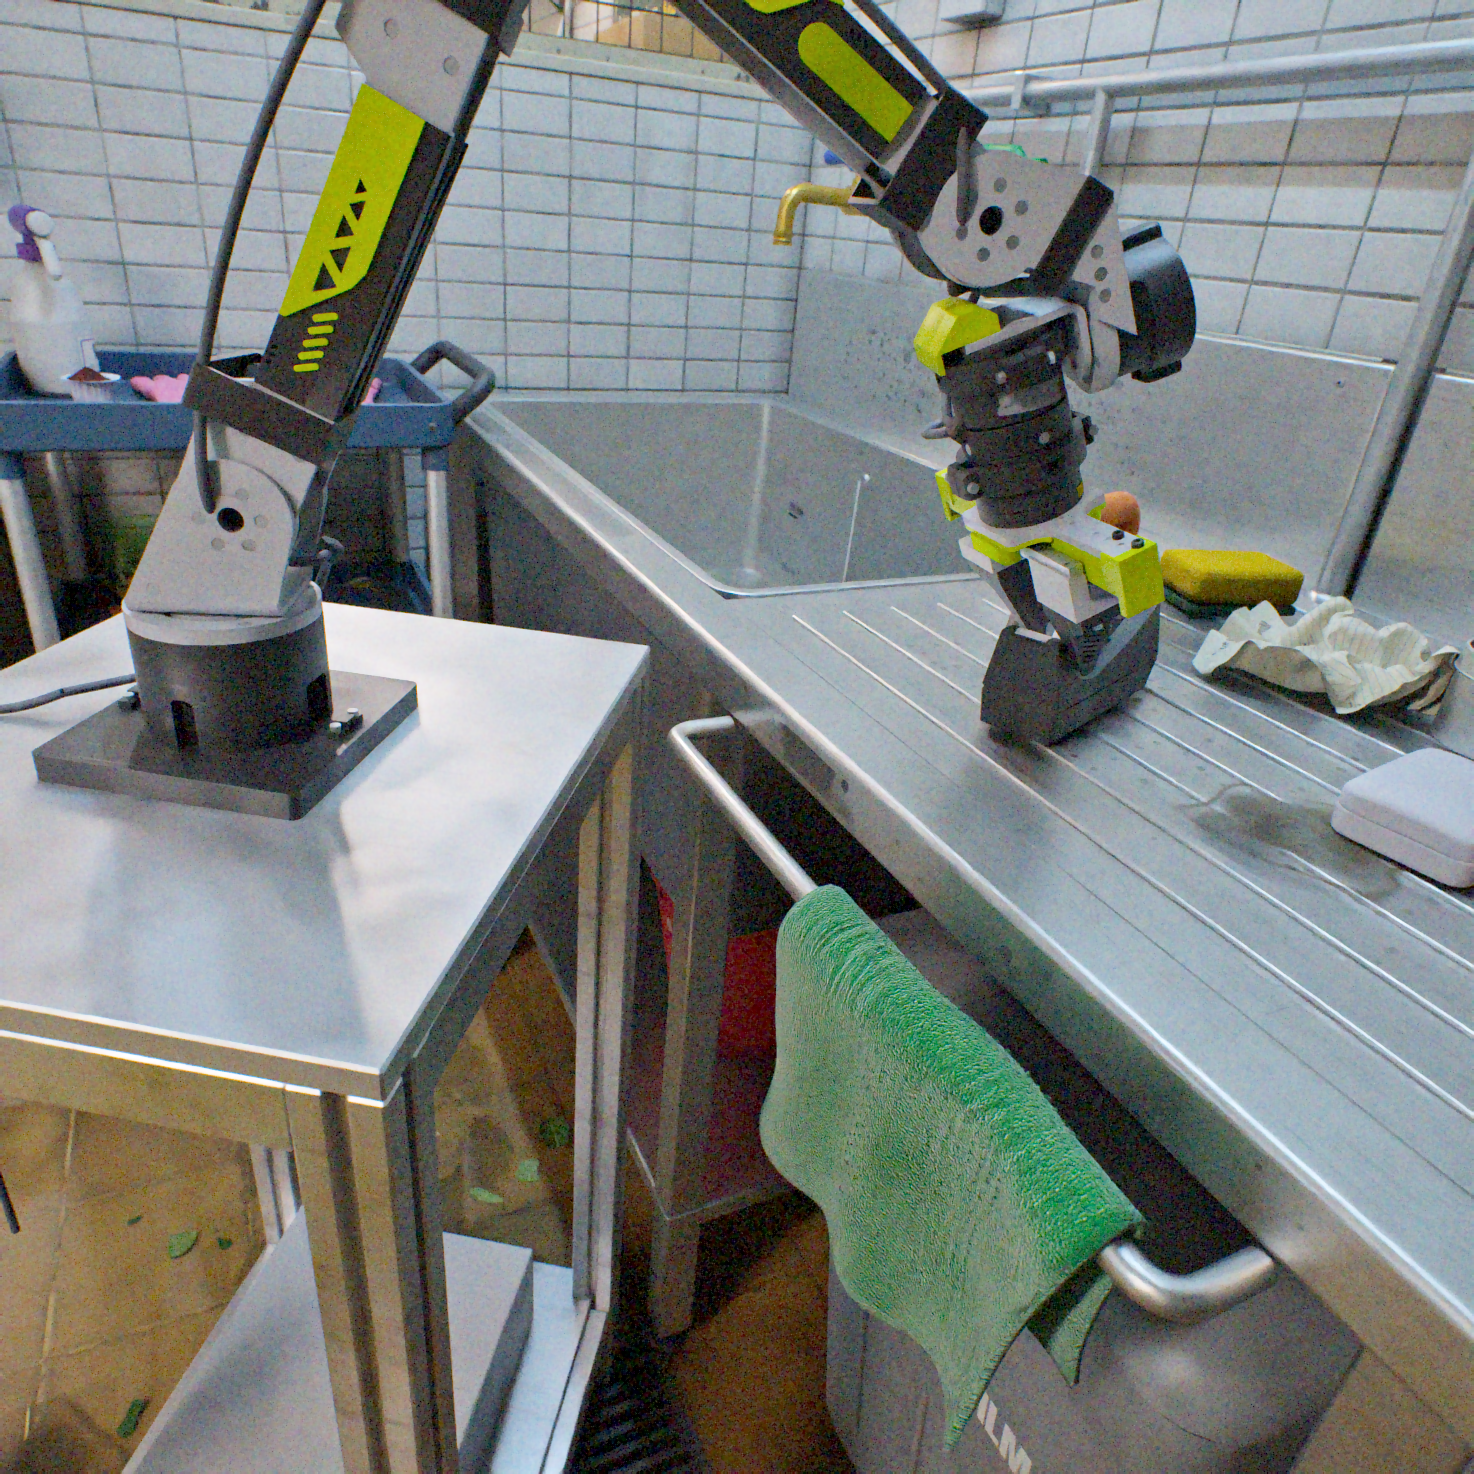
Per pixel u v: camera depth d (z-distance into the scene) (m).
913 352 1.441
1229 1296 0.343
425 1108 0.415
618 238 1.583
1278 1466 0.571
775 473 1.706
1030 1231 0.372
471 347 1.563
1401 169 0.853
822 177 1.631
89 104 1.257
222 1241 1.205
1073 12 1.140
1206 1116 0.372
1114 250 0.472
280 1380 0.831
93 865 0.459
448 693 0.646
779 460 1.689
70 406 1.039
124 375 1.356
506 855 0.492
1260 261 0.976
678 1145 0.978
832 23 0.422
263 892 0.452
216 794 0.504
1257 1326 0.538
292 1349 0.854
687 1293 1.092
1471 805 0.508
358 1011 0.391
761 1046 1.203
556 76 1.453
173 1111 0.396
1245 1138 0.358
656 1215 1.056
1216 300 1.024
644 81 1.500
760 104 1.585
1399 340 0.871
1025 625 0.630
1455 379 0.816
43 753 0.513
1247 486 0.994
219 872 0.462
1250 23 0.956
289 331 0.454
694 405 1.646
